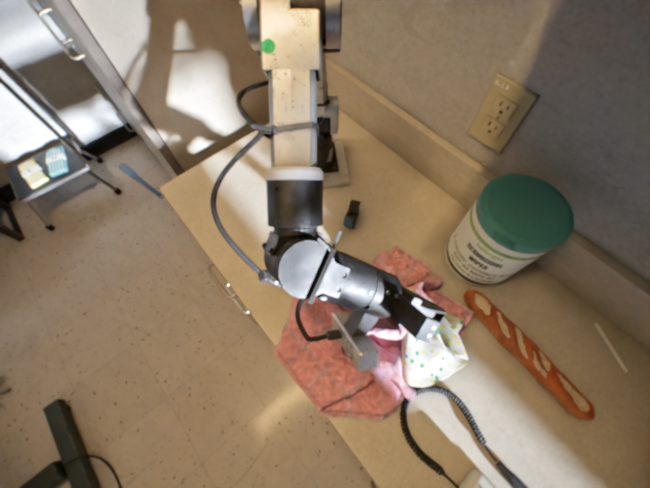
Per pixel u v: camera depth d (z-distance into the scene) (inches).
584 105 15.60
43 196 71.64
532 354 19.34
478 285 22.14
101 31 19.16
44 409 49.12
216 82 26.39
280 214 11.45
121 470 47.32
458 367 19.75
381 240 24.46
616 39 13.29
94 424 50.24
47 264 63.63
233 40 24.89
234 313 57.97
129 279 61.64
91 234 66.63
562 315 21.44
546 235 16.44
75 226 67.67
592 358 20.13
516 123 18.66
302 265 11.41
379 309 13.75
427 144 24.63
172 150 28.09
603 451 17.86
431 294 22.11
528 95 17.19
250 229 25.23
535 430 18.41
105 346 55.83
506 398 19.22
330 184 26.57
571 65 15.04
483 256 18.93
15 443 49.31
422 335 12.43
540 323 21.23
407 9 19.96
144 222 67.68
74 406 51.51
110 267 62.95
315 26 10.67
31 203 62.26
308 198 11.42
